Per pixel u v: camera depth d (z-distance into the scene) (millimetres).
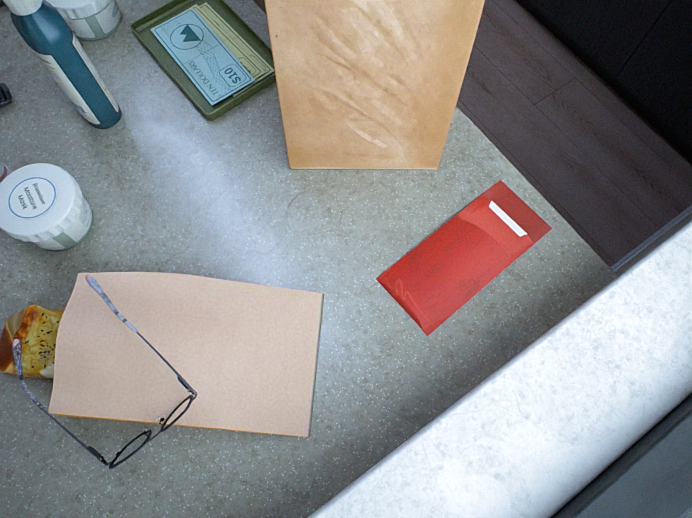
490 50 1843
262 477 502
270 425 509
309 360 539
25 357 512
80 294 512
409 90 503
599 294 496
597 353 474
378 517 424
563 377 466
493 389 462
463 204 612
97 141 640
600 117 1742
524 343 552
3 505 492
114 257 584
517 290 573
